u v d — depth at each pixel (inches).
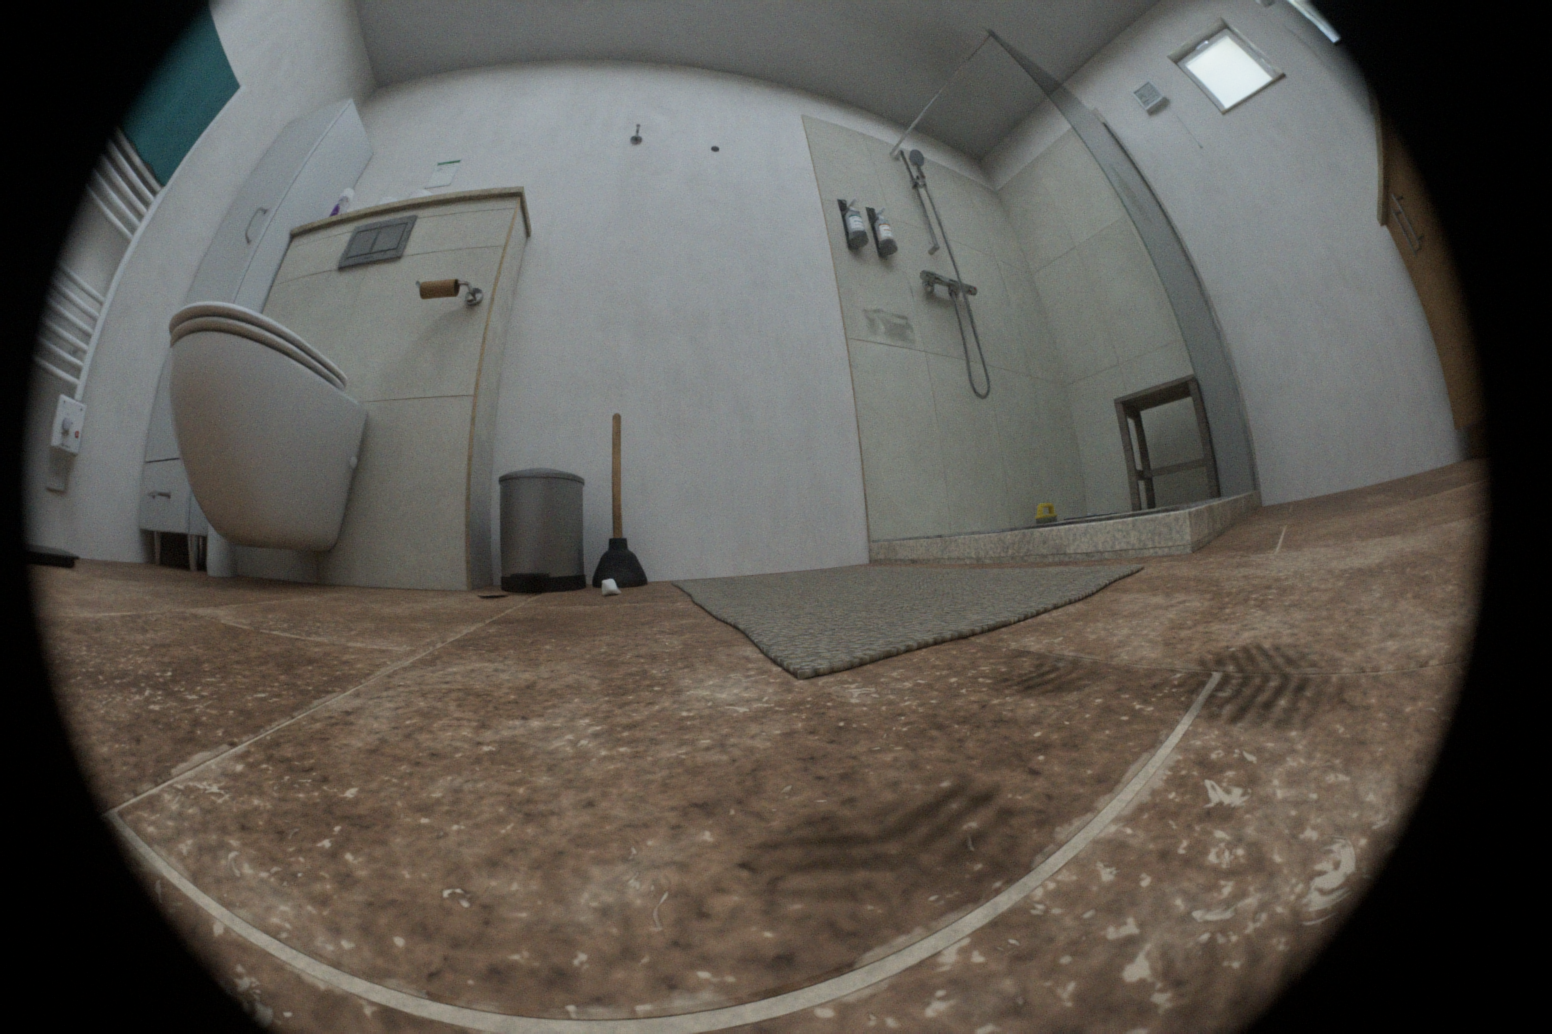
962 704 6.30
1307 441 23.86
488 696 7.30
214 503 11.93
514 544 31.13
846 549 50.07
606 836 3.33
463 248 33.56
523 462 40.39
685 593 29.67
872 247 59.51
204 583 11.96
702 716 7.07
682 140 53.17
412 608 18.34
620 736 6.08
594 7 38.74
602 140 48.95
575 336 43.99
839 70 59.30
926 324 59.94
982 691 6.68
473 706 6.59
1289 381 25.95
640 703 7.73
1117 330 57.34
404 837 2.35
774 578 37.44
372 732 4.38
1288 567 6.54
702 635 14.68
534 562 31.10
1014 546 29.72
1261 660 3.29
